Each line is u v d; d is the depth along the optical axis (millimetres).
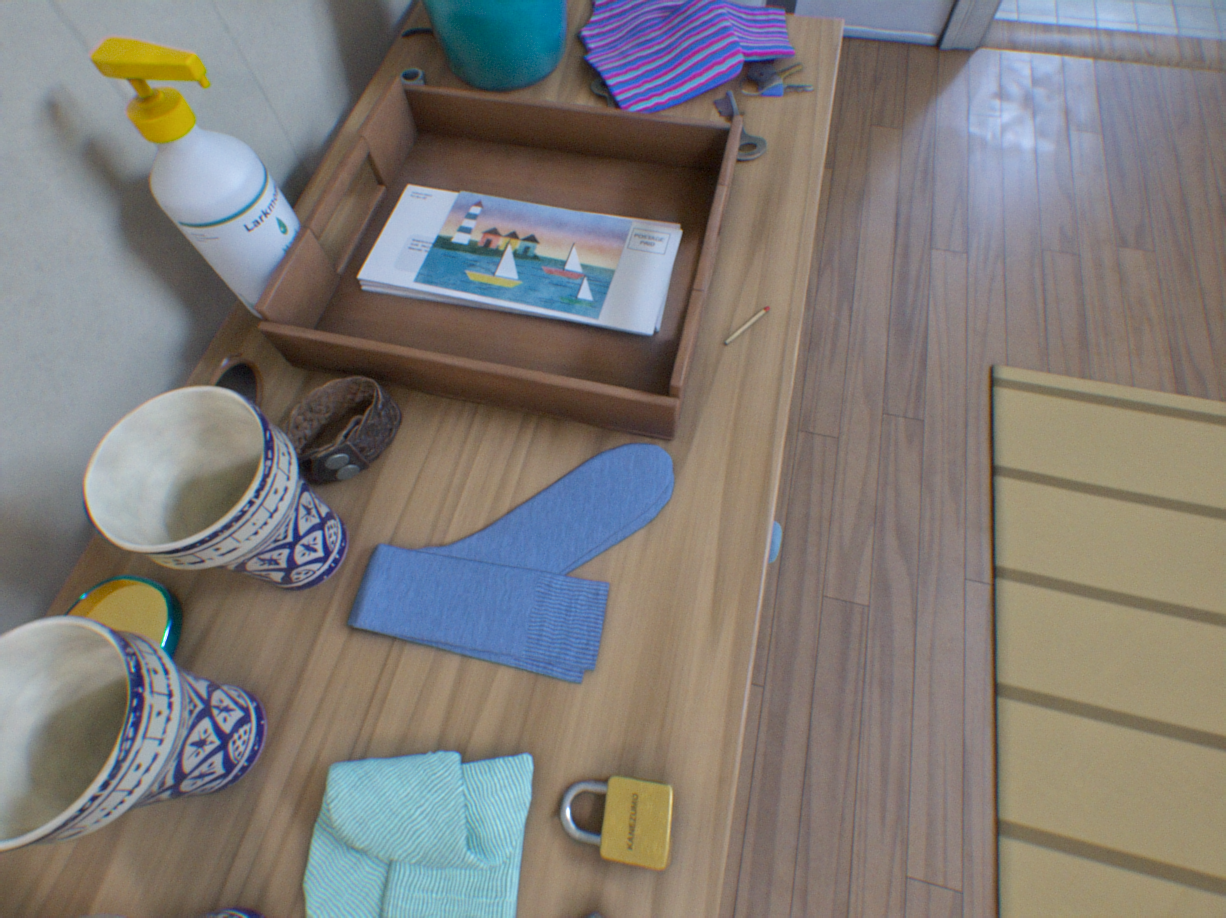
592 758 367
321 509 394
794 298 503
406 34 671
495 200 543
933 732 1083
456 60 606
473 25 562
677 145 543
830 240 1562
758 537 420
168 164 400
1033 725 1073
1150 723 1069
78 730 321
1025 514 1231
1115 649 1122
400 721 381
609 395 415
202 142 403
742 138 576
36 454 420
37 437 418
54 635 289
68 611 402
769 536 420
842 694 1116
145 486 342
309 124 609
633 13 664
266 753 377
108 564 433
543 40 592
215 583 423
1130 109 1711
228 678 396
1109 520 1222
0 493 403
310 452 418
